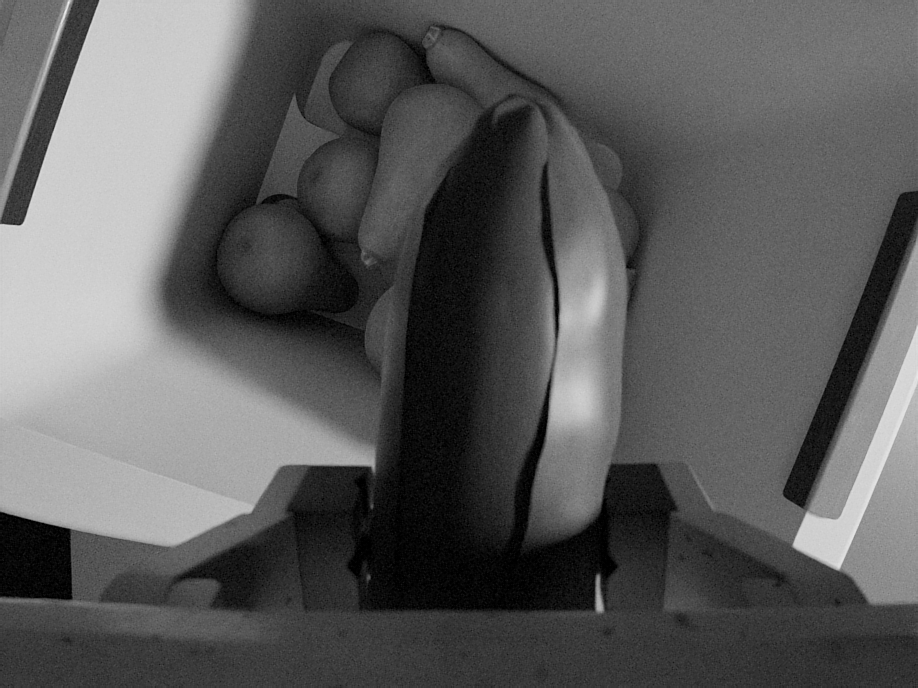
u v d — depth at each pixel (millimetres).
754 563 84
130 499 219
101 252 287
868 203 268
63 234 250
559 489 89
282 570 98
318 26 476
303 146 491
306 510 100
